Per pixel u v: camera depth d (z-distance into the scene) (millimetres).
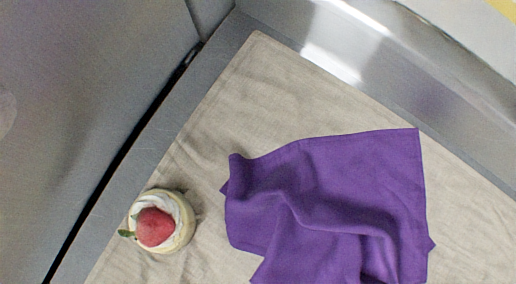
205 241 417
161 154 442
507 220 411
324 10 363
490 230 409
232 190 390
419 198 419
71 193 375
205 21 440
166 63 423
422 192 421
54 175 326
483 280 395
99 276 408
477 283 394
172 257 413
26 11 193
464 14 88
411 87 389
